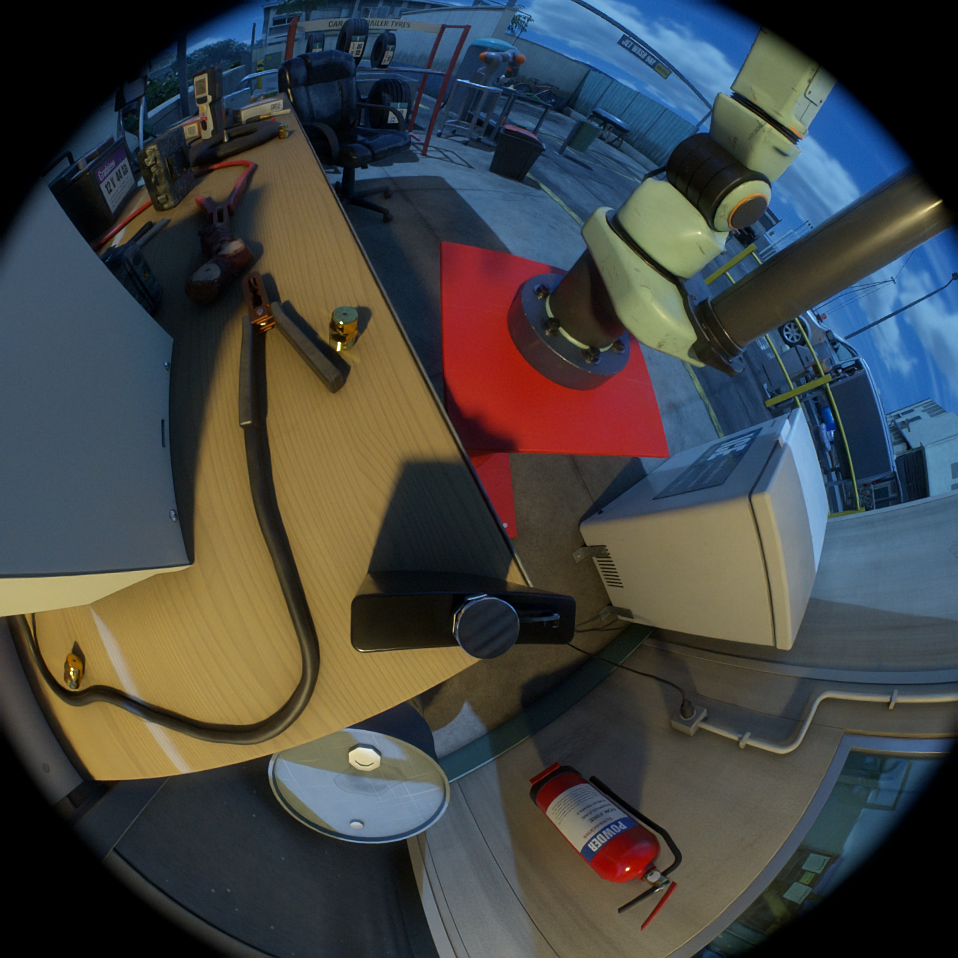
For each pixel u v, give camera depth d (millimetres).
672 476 1142
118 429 95
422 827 374
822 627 497
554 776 527
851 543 624
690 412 1780
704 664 777
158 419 140
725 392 2089
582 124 1961
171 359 160
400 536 203
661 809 364
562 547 1251
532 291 327
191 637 135
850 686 257
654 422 412
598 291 254
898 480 2347
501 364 342
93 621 92
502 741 904
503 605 100
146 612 123
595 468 1387
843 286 77
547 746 801
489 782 715
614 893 178
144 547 104
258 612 160
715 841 189
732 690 591
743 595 619
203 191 178
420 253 1342
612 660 1102
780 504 519
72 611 80
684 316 192
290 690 154
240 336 186
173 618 132
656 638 1087
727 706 551
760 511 525
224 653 143
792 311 126
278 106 239
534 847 398
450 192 1561
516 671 1083
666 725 636
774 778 237
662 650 992
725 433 1930
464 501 222
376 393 216
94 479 71
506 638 98
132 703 88
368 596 101
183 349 165
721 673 686
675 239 165
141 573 99
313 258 219
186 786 163
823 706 290
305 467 190
